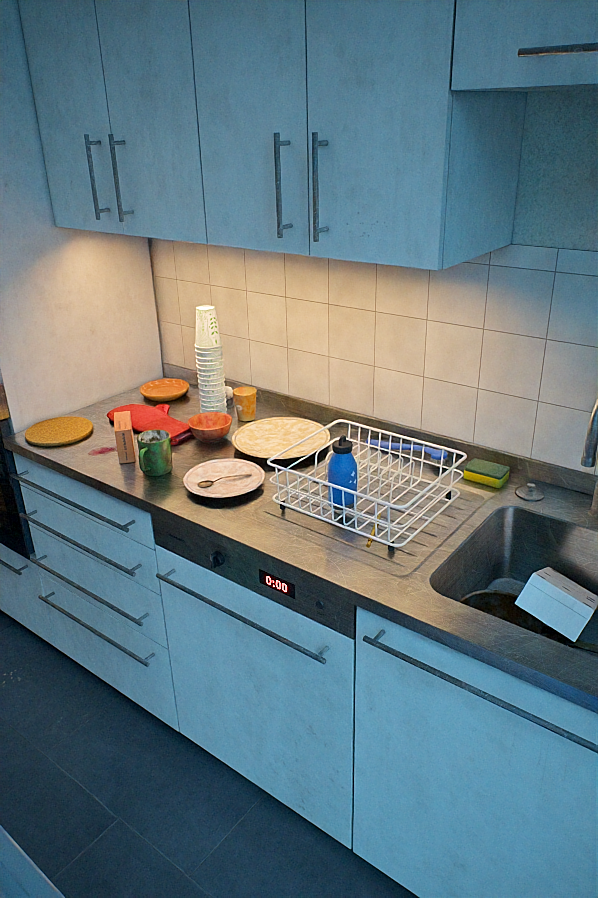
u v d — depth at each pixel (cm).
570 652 115.7
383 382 187.8
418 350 177.5
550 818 124.2
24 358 199.2
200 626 173.7
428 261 129.7
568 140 140.0
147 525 172.2
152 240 223.9
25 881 25.6
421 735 137.5
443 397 177.9
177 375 239.3
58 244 198.9
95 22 159.8
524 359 161.0
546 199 146.5
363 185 132.5
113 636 205.3
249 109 142.3
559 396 158.9
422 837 148.8
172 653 187.2
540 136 142.9
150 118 159.8
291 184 142.4
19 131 182.0
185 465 181.3
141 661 190.8
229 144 148.6
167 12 146.3
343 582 134.4
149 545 174.9
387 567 139.5
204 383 202.6
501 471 167.2
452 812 140.0
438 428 182.2
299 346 201.6
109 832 185.6
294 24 129.4
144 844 182.3
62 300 204.4
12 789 198.3
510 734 123.0
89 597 206.0
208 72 145.3
